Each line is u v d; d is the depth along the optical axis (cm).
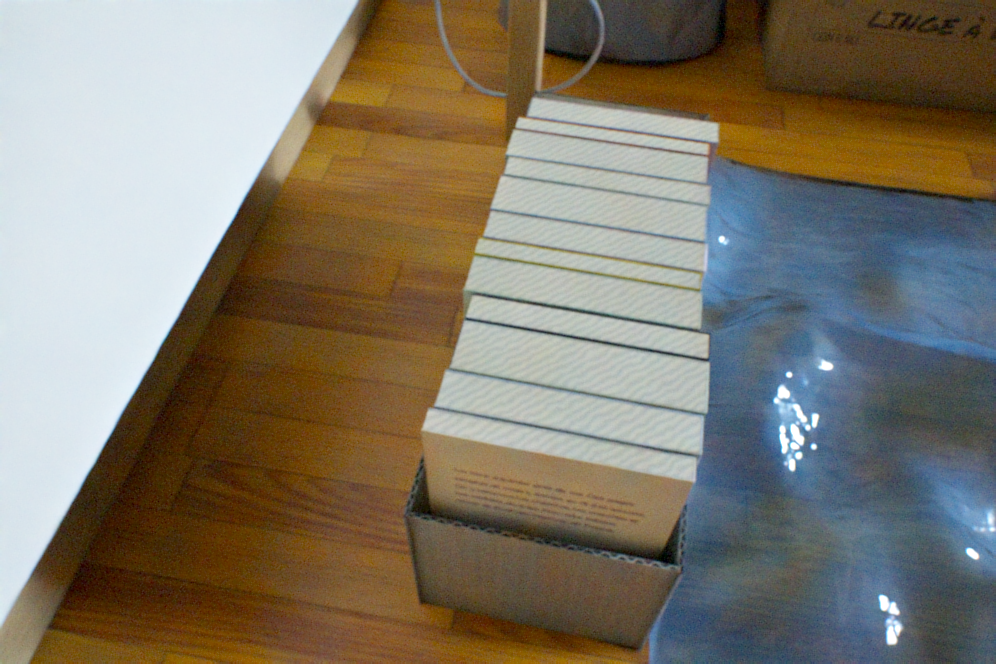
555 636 43.5
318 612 44.1
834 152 71.7
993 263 62.9
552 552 35.1
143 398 49.6
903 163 70.9
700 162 42.0
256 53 39.9
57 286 27.2
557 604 40.2
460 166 69.4
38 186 25.5
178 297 35.6
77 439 29.6
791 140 72.8
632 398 32.1
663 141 43.1
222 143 37.7
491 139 72.0
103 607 44.0
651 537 34.1
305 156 69.9
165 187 33.2
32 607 41.4
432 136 72.1
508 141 71.5
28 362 26.2
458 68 75.7
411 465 50.2
